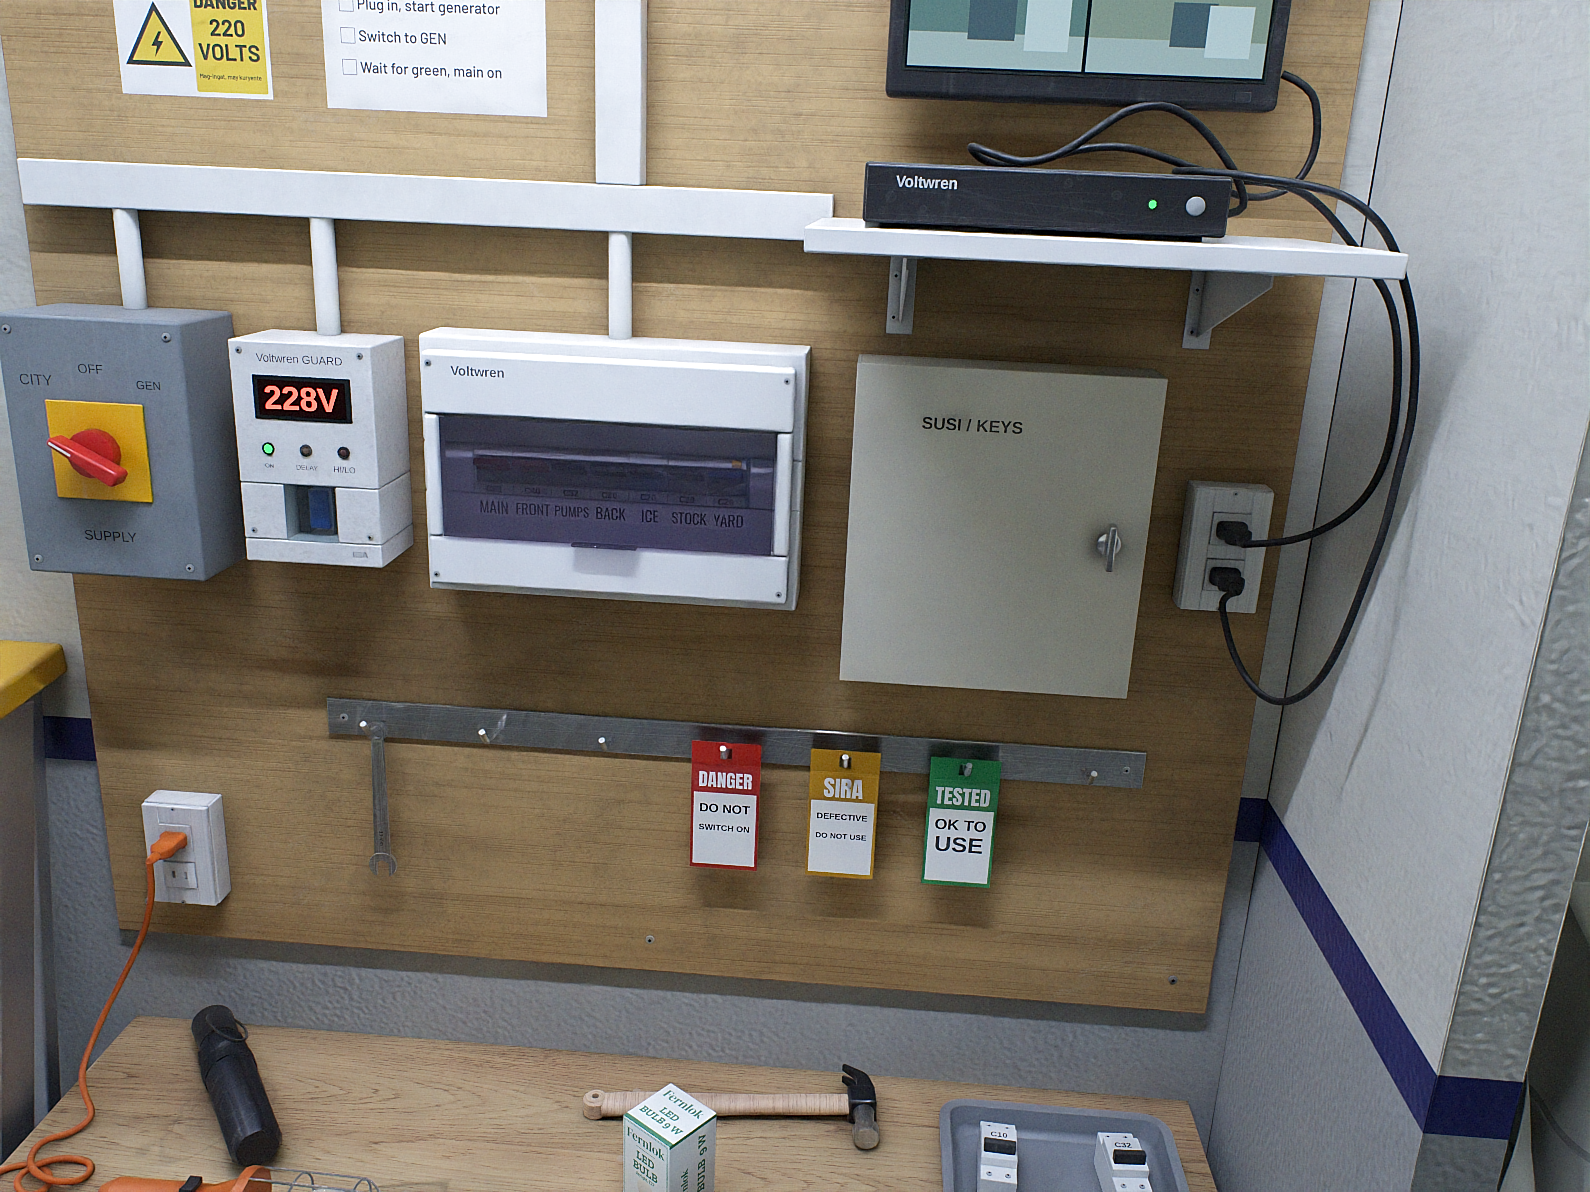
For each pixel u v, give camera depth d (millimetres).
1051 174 919
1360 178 1139
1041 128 1132
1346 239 1015
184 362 1151
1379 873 1035
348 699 1342
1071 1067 1434
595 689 1323
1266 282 969
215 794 1388
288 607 1320
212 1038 1392
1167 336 1178
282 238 1208
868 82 1131
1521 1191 970
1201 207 916
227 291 1226
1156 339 1179
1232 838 1323
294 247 1209
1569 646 814
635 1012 1452
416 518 1281
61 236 1222
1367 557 1099
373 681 1338
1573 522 790
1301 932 1201
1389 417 1070
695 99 1145
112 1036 1514
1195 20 1041
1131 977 1379
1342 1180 1068
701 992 1438
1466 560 918
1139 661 1273
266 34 1154
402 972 1459
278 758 1373
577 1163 1305
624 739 1333
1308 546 1241
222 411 1223
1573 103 811
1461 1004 895
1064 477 1159
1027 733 1304
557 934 1414
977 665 1218
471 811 1375
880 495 1176
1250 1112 1313
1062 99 1067
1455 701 922
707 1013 1446
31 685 1311
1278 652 1275
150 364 1150
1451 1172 936
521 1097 1394
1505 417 873
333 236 1186
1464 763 902
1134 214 923
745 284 1190
